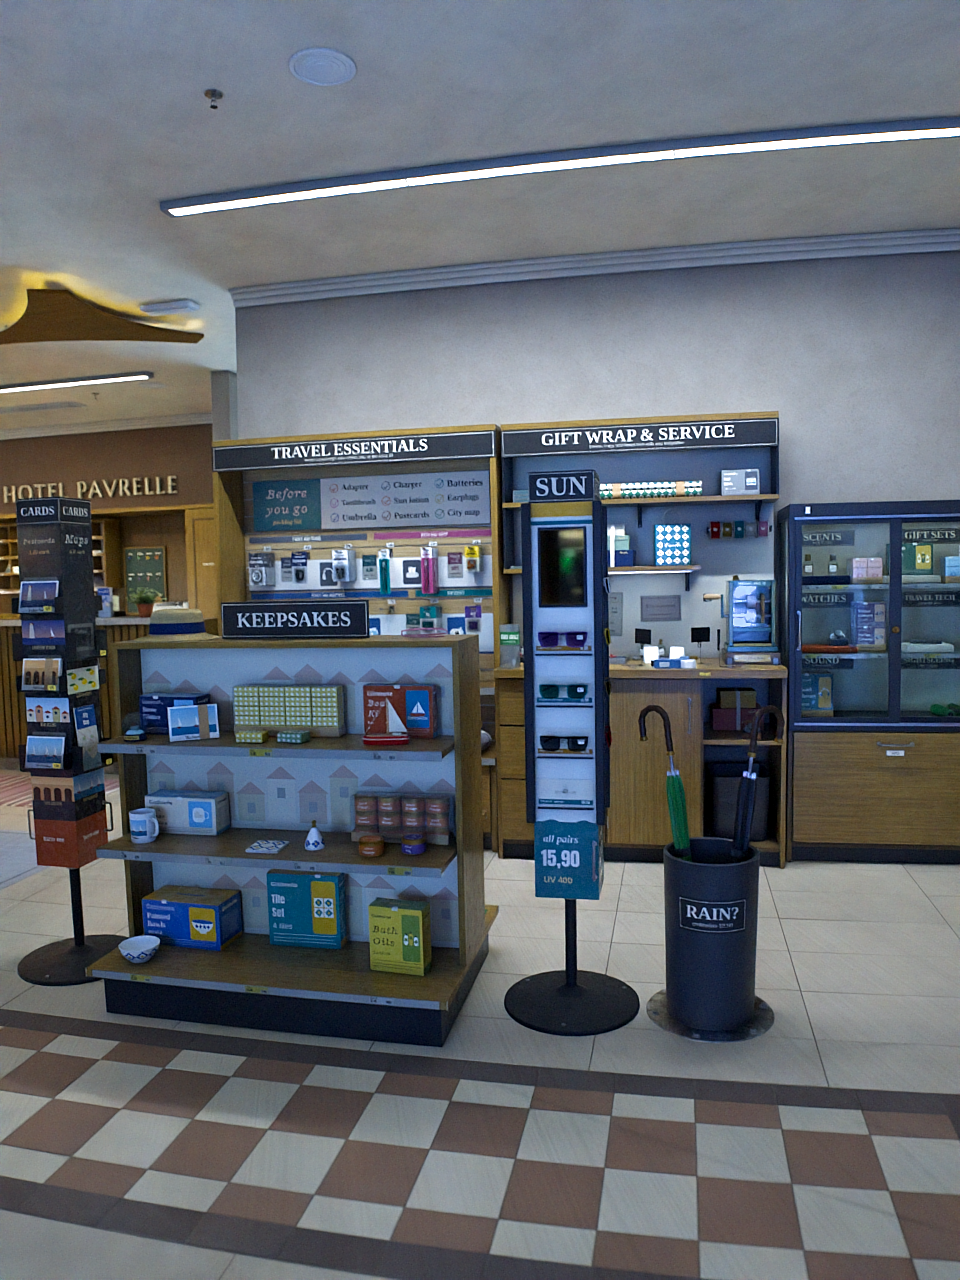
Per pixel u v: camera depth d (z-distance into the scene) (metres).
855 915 3.386
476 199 3.728
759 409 4.356
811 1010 2.654
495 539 4.348
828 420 4.295
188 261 4.351
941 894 3.569
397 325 4.690
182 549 8.505
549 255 4.416
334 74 2.730
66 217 3.747
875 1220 1.745
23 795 5.606
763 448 4.334
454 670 2.611
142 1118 2.160
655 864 4.078
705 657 4.461
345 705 2.823
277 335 4.827
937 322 4.161
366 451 4.446
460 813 2.638
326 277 4.664
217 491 4.624
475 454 4.337
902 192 3.664
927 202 3.763
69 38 2.472
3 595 8.951
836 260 4.232
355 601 2.796
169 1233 1.755
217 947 2.805
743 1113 2.142
